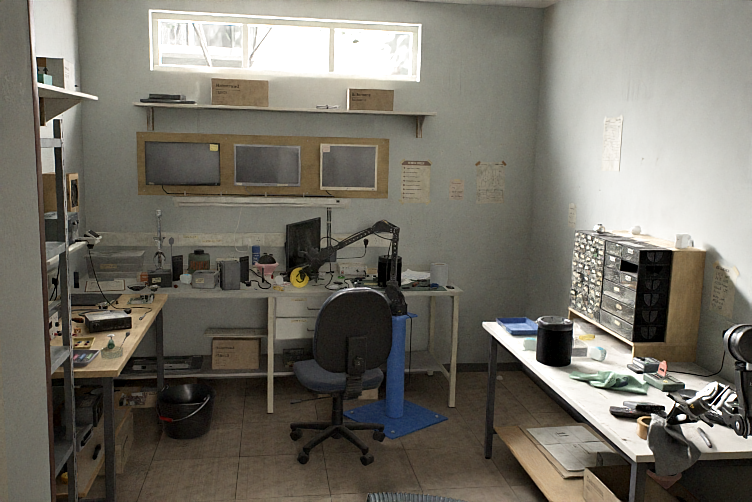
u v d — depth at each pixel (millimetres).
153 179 4510
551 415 4440
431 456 3817
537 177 5013
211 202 4719
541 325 3041
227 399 4566
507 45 4902
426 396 4709
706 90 3091
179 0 4543
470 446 3955
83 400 3593
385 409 4425
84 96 3560
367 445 3933
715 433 2375
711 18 3063
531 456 3426
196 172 4569
